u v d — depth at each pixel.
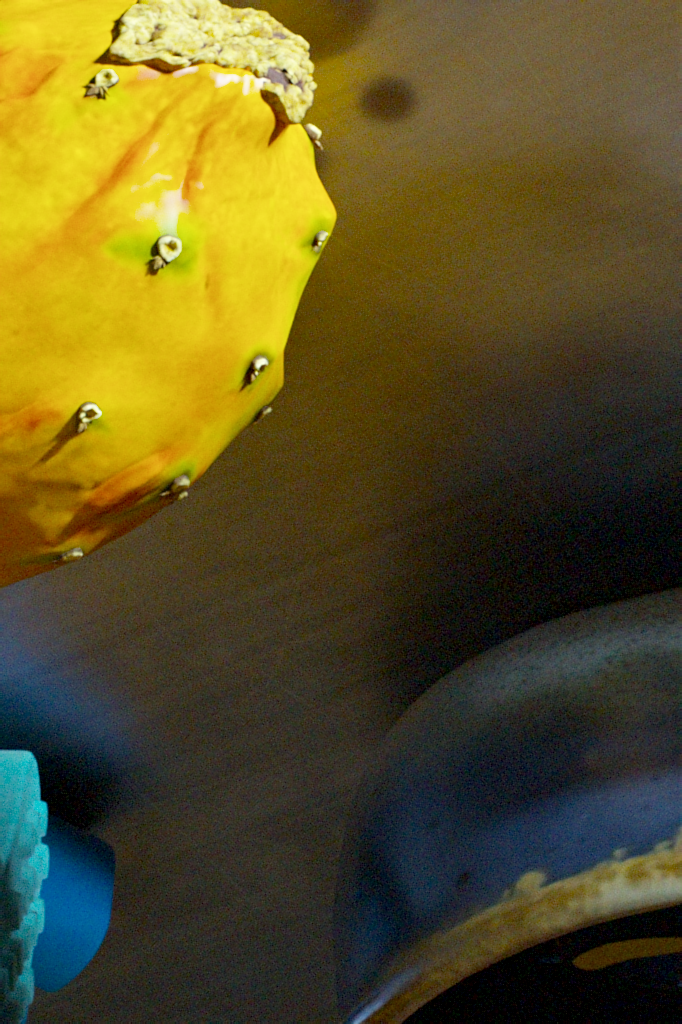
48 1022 0.426
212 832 0.395
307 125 0.284
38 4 0.271
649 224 0.320
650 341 0.332
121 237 0.259
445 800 0.316
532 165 0.314
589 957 0.385
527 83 0.306
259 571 0.358
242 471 0.346
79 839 0.380
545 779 0.305
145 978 0.418
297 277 0.279
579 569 0.359
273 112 0.264
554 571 0.359
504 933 0.282
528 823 0.301
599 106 0.308
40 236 0.259
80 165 0.258
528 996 0.379
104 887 0.376
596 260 0.324
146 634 0.366
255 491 0.349
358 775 0.387
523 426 0.342
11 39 0.262
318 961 0.416
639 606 0.330
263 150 0.267
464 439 0.343
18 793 0.158
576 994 0.383
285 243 0.274
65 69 0.259
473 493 0.350
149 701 0.375
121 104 0.259
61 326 0.262
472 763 0.317
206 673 0.372
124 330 0.264
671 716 0.306
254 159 0.267
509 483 0.348
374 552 0.356
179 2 0.269
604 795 0.298
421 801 0.320
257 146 0.266
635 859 0.282
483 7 0.299
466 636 0.367
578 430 0.343
